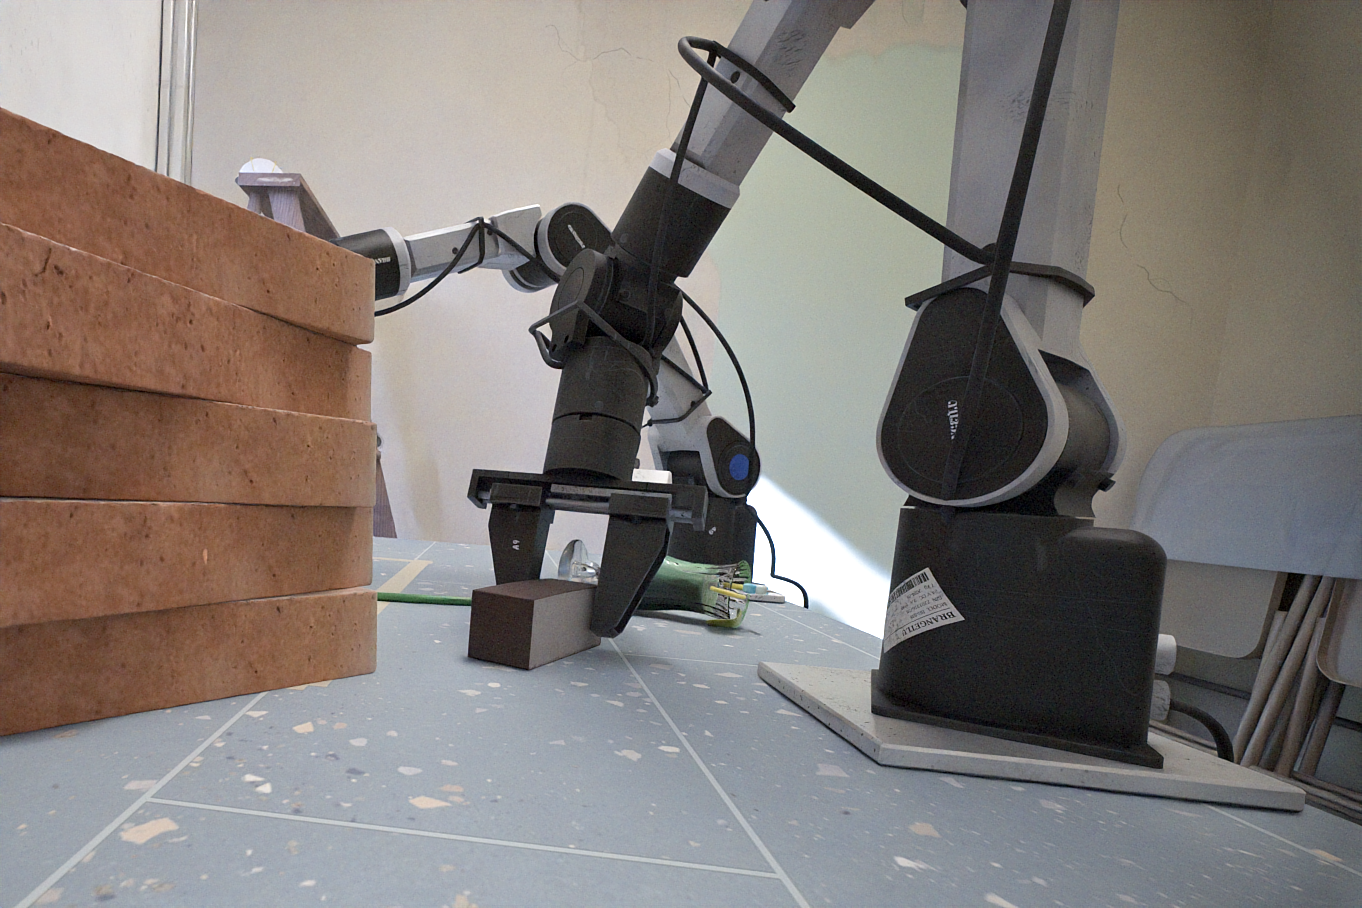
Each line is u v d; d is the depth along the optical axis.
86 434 0.267
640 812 0.230
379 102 2.337
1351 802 1.435
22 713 0.260
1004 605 0.310
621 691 0.370
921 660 0.330
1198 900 0.202
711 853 0.206
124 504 0.270
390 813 0.218
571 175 2.282
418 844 0.200
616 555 0.454
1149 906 0.196
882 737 0.293
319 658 0.349
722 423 0.750
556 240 0.669
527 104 2.284
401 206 2.348
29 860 0.179
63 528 0.252
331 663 0.354
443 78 2.309
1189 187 2.101
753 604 0.720
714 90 0.432
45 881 0.171
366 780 0.240
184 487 0.295
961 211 0.328
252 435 0.315
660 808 0.234
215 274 0.303
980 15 0.324
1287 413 1.931
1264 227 2.030
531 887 0.182
